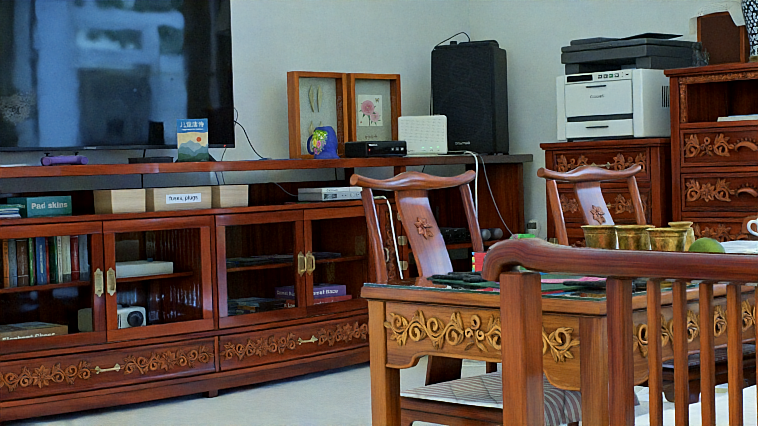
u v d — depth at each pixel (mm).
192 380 4514
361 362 5125
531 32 5921
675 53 5136
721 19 4895
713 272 1466
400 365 2523
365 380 4882
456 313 2414
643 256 1539
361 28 5722
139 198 4443
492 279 1706
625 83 5036
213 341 4575
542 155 5908
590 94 5158
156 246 4803
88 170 4247
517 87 5994
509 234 5868
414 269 5806
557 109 5281
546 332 2264
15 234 4120
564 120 5259
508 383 1699
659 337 1552
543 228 5923
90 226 4266
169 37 4734
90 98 4516
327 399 4506
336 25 5625
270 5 5381
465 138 5710
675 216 4904
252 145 5323
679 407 1528
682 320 1523
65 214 4385
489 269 1706
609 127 5100
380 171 5804
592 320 2185
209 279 4559
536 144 5930
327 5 5590
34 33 4371
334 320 4995
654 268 1523
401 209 2874
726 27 4882
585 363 2199
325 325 4966
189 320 4520
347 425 4043
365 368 5172
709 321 1497
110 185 4876
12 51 4317
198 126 4664
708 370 1499
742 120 4686
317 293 5125
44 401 4180
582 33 5717
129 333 4355
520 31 5966
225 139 4906
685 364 1526
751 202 4681
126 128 4615
